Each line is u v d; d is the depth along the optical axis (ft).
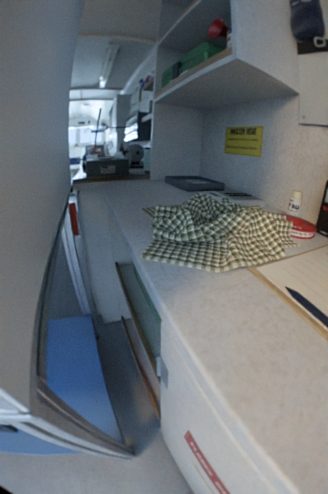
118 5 1.811
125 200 1.692
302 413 0.234
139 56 4.215
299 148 1.416
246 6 0.691
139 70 5.176
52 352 2.218
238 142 2.120
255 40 0.858
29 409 0.215
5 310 0.293
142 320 2.121
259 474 0.167
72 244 2.507
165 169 2.791
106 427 1.404
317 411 0.226
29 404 0.226
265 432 0.217
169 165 2.791
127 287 2.655
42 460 0.989
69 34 0.934
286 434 0.201
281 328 0.474
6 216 0.375
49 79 0.706
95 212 2.856
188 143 2.763
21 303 0.387
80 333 2.658
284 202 1.698
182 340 0.459
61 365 2.061
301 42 0.904
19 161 0.466
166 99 2.117
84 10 1.753
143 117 3.989
